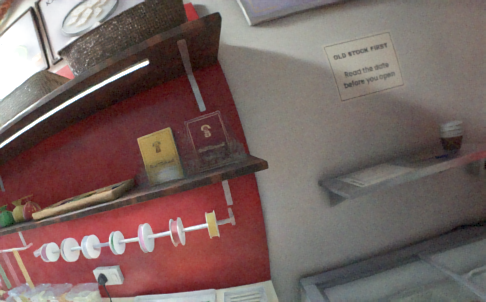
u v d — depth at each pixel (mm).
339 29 427
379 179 385
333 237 596
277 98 579
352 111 484
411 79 360
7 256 1251
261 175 659
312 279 606
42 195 1001
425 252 380
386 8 333
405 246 470
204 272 799
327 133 538
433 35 285
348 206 554
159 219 815
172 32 380
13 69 903
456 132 265
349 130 503
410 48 334
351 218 555
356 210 543
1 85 953
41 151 941
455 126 263
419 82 348
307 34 479
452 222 367
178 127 709
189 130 573
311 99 535
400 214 466
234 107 626
